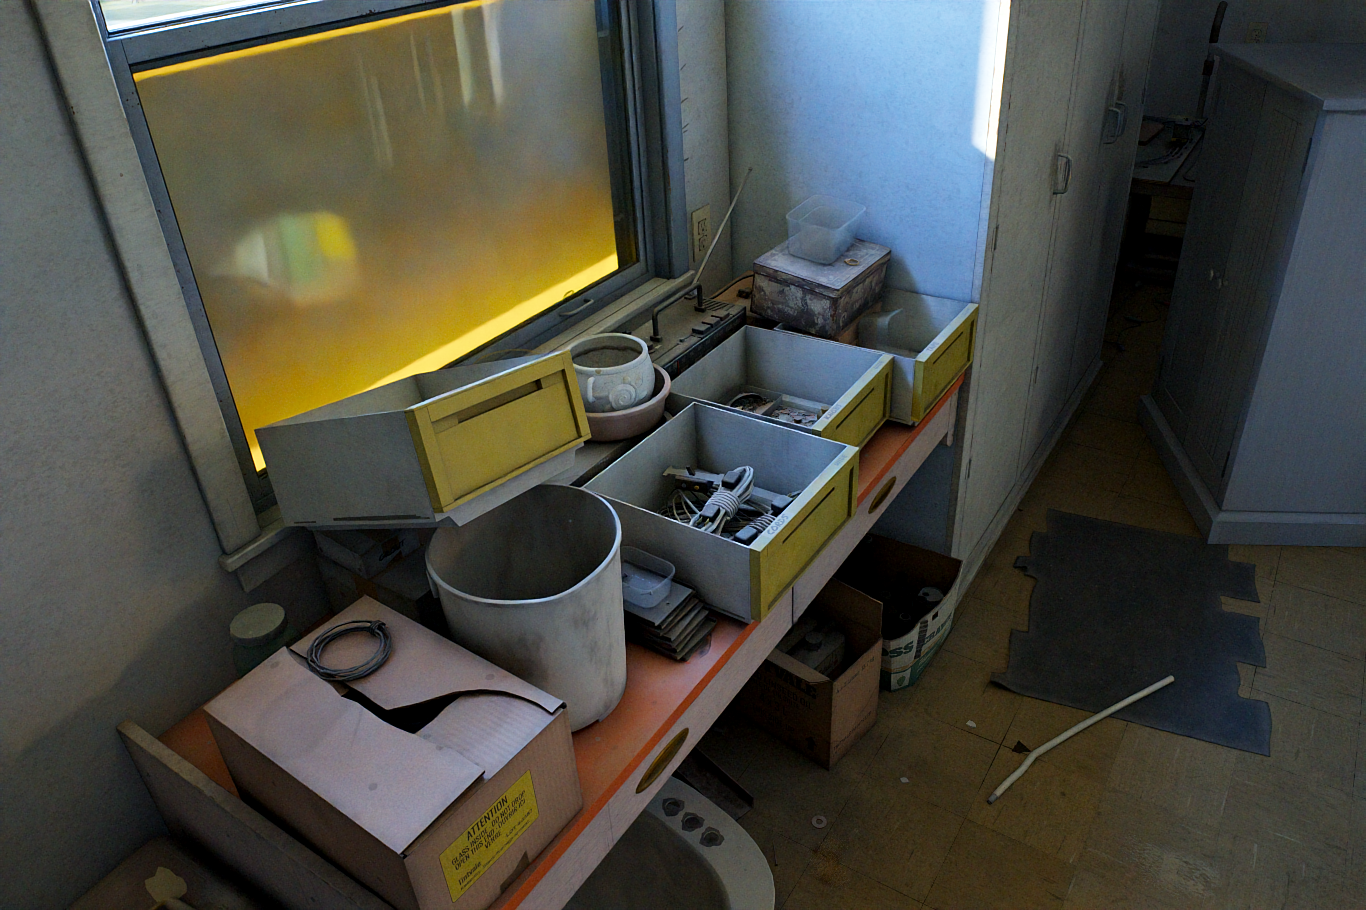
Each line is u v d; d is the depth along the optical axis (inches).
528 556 56.99
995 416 97.35
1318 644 93.42
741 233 92.35
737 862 68.46
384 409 60.51
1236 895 71.67
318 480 51.42
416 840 38.87
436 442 46.94
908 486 95.23
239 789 48.22
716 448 70.90
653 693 54.89
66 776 49.73
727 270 94.36
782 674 82.80
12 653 45.86
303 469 51.81
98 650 49.63
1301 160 88.97
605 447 67.63
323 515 52.15
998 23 71.20
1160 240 180.42
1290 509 105.23
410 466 47.27
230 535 54.05
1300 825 76.40
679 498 71.03
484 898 43.37
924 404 77.19
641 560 61.29
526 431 52.64
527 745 42.99
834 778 83.43
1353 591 99.57
